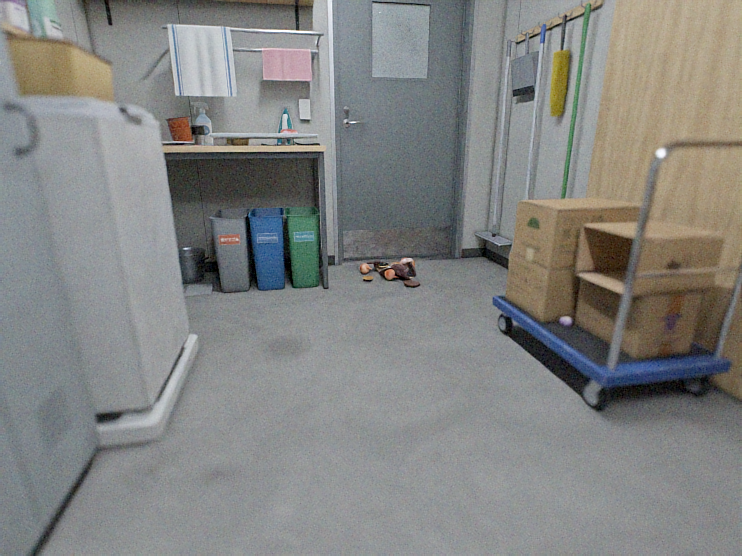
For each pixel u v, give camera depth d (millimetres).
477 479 1103
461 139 3021
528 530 956
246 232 2475
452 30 2861
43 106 998
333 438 1260
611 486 1078
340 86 2834
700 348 1446
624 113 1836
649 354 1378
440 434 1276
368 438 1260
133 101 2560
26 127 992
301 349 1816
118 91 2529
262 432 1288
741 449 1207
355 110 2898
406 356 1752
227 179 2796
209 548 916
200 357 1751
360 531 955
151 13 2444
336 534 948
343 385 1541
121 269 1132
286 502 1034
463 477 1110
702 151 1505
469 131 3002
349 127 2924
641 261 1285
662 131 1658
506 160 2918
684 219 1589
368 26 2756
